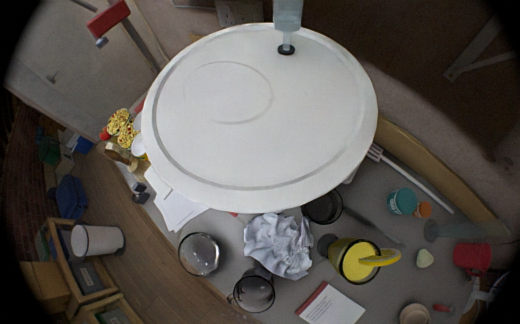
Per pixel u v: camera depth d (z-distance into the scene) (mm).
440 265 270
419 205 315
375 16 199
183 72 191
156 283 987
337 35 280
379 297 270
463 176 268
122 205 1255
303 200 120
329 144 140
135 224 1186
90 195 1302
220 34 217
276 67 181
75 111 1137
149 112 163
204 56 201
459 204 308
